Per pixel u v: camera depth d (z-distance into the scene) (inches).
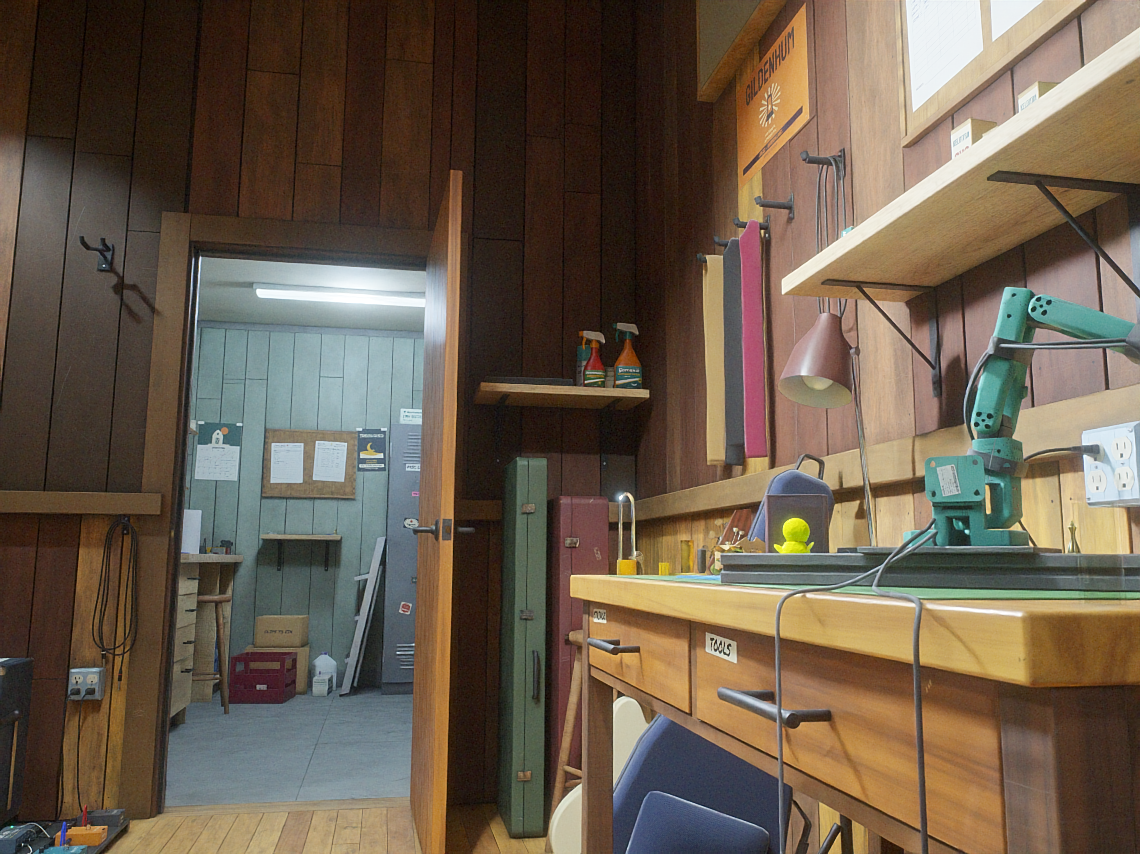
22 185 135.25
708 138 118.64
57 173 136.39
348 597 262.34
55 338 133.18
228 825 123.44
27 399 131.34
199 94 141.96
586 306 149.25
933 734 23.17
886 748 25.28
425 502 127.22
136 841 116.17
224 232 139.12
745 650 35.31
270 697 228.07
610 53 156.27
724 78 110.98
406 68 148.90
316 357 269.91
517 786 118.71
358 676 243.00
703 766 70.10
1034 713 19.51
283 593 259.14
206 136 141.28
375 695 243.07
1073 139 43.98
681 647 42.85
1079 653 18.85
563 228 150.81
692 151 125.00
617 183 153.20
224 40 143.87
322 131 144.91
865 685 26.49
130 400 133.91
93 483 131.44
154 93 140.71
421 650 123.65
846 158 81.90
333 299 233.50
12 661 118.61
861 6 80.15
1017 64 59.50
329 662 252.23
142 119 139.83
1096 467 48.58
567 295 148.89
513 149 150.48
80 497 129.15
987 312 61.65
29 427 130.88
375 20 149.04
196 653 230.65
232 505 259.75
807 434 87.44
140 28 141.67
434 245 130.11
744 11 101.64
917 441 65.92
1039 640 18.72
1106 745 19.11
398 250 143.85
